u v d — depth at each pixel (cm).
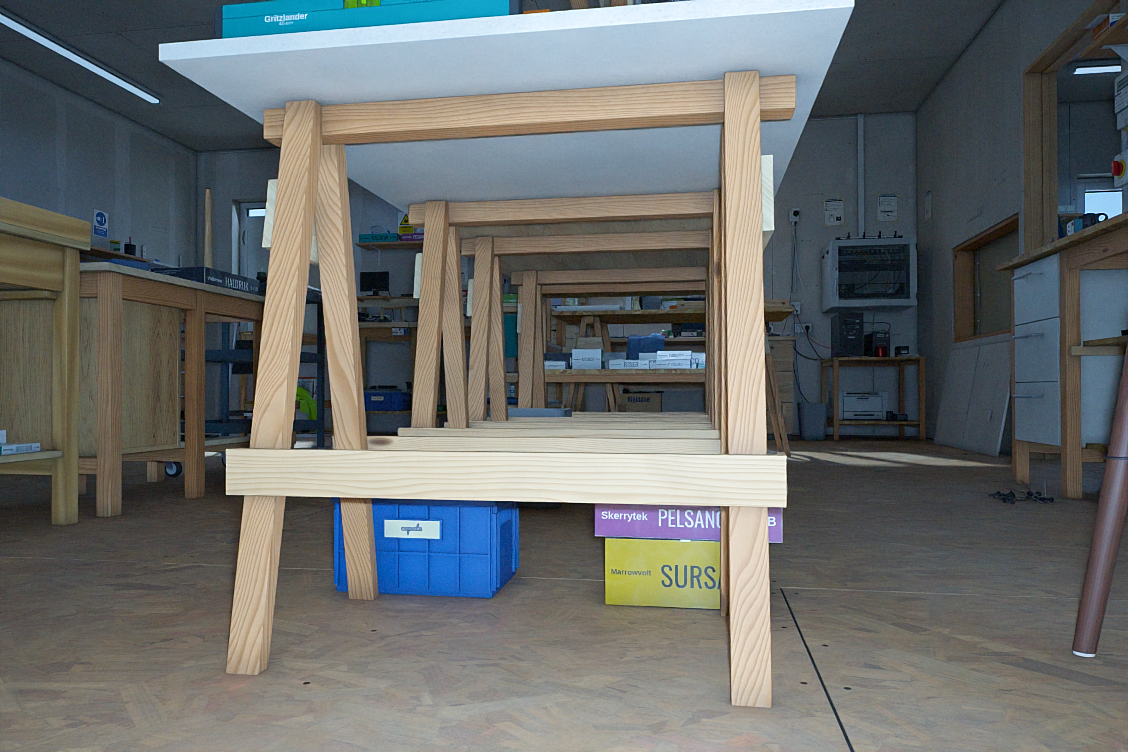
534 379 283.3
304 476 99.8
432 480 97.0
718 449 121.2
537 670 98.8
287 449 100.5
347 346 124.6
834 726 82.2
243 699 89.6
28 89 530.5
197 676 96.9
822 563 160.2
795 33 92.0
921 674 97.3
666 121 109.0
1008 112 431.2
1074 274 257.1
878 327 612.6
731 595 90.1
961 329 523.3
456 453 96.5
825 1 86.0
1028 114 408.8
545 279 271.9
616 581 128.8
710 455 91.5
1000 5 442.6
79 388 228.1
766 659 88.2
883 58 512.8
